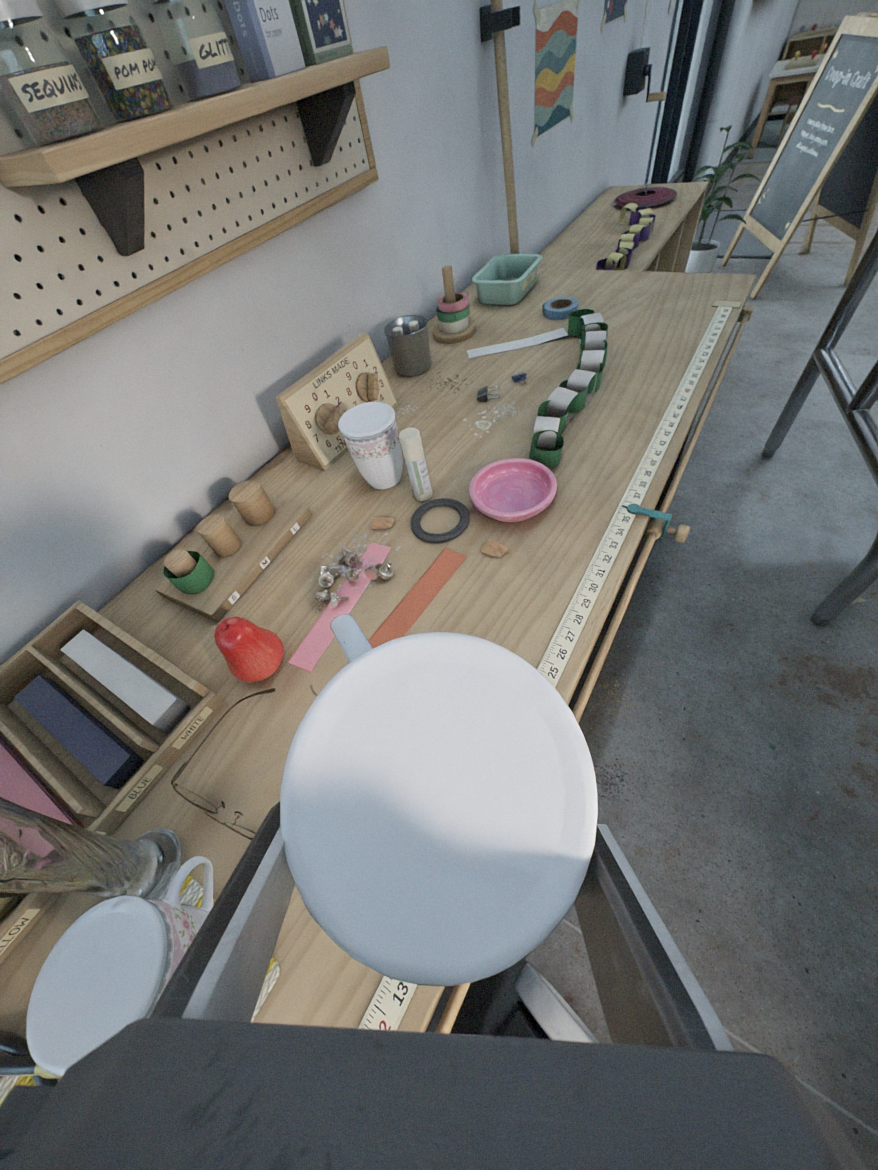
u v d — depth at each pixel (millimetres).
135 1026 60
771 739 1125
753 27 2971
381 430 615
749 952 898
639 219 1384
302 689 513
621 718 1212
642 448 673
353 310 875
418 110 847
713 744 1138
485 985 929
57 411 538
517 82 1070
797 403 1528
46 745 512
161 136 431
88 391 557
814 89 2158
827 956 878
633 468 650
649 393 754
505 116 1002
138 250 520
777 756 1100
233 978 82
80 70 446
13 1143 57
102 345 554
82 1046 261
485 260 1208
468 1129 53
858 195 2197
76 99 389
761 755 1106
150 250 544
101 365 560
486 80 977
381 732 121
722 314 869
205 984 75
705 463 1751
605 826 125
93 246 498
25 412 514
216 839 429
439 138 917
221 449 736
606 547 567
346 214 789
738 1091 58
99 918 300
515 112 1103
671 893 972
